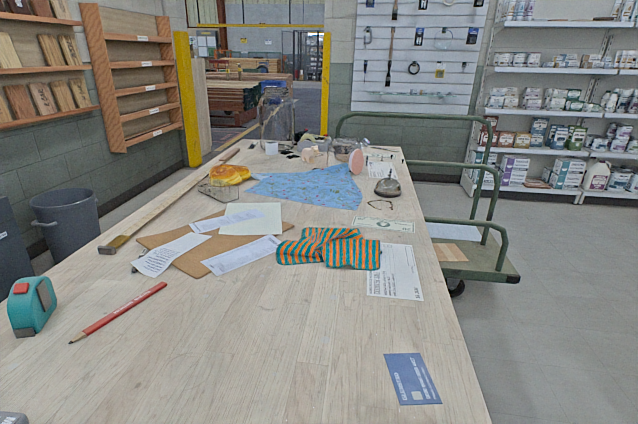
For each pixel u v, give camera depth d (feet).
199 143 15.036
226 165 4.029
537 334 6.260
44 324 1.874
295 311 2.015
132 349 1.741
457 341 1.824
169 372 1.620
